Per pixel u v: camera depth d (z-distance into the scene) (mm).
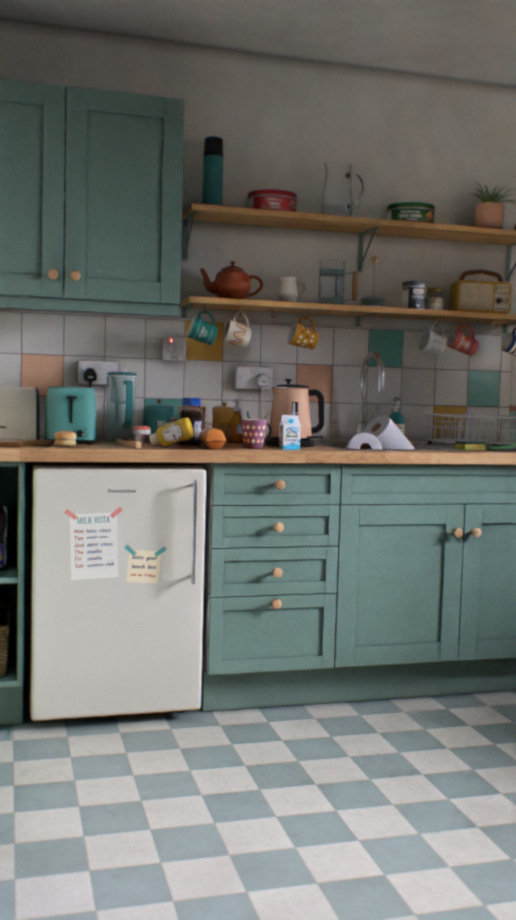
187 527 2982
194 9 3124
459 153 3773
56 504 2863
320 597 3149
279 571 3067
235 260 3559
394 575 3225
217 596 3049
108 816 2361
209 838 2261
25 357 3370
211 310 3550
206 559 3100
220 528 3032
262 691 3189
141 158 3126
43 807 2401
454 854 2218
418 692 3353
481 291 3690
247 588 3075
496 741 2950
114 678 2958
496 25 3185
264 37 3355
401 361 3771
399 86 3679
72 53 3334
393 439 3438
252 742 2883
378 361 3476
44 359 3389
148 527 2947
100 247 3114
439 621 3288
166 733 2937
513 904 2007
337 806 2456
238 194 3541
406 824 2365
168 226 3162
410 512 3213
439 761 2776
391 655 3239
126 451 2888
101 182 3097
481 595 3325
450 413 3851
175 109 3135
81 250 3091
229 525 3048
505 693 3429
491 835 2319
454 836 2308
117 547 2925
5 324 3342
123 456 2887
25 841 2220
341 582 3165
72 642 2912
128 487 2919
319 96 3594
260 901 1990
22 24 3280
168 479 2952
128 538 2933
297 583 3122
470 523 3279
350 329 3700
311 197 3620
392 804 2477
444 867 2155
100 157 3090
